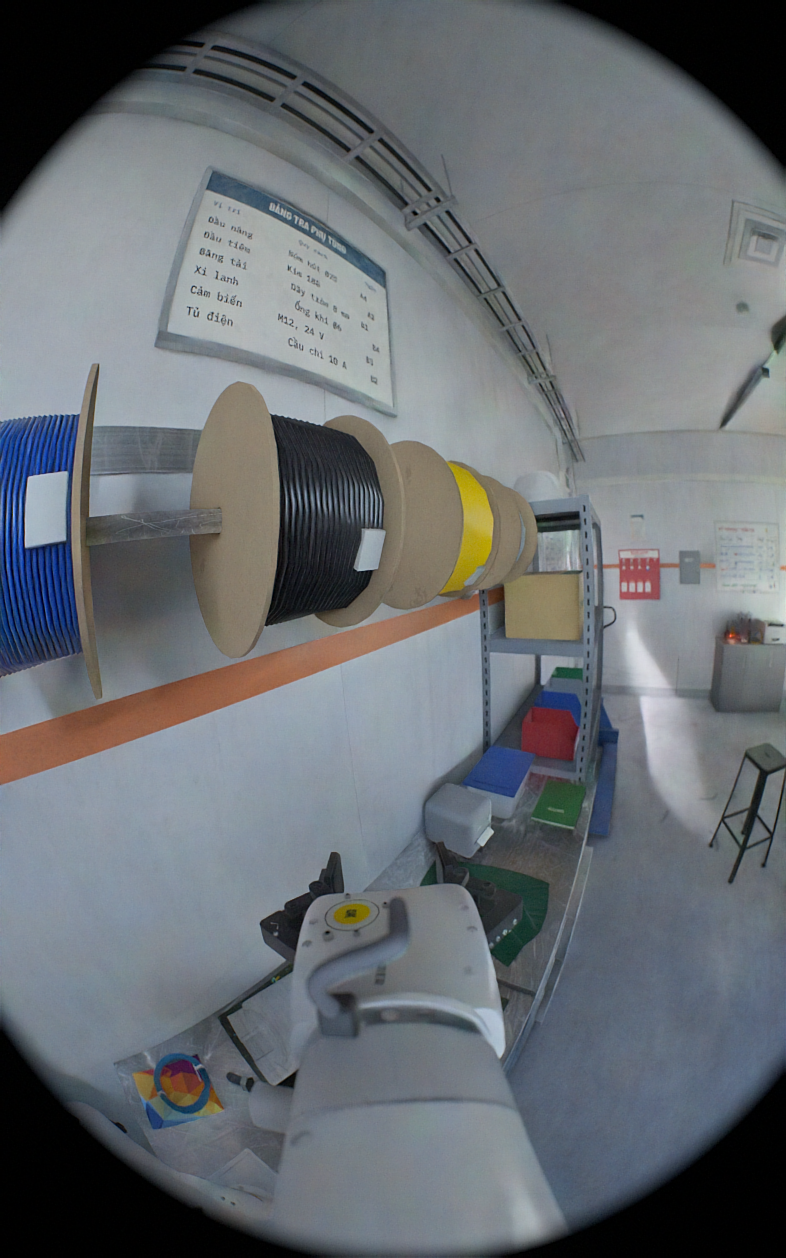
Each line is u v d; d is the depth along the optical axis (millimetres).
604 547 3902
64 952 156
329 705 673
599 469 3776
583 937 1209
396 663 858
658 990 732
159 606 392
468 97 366
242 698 509
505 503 766
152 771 369
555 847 790
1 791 146
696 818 1616
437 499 515
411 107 423
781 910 549
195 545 366
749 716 2410
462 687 1172
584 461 3884
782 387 1174
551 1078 584
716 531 2868
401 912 73
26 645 120
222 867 448
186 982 333
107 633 323
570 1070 586
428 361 977
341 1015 62
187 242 304
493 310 1308
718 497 2788
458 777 1168
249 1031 337
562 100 277
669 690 3512
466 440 1199
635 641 3778
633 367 1998
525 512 899
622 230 801
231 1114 161
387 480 378
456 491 493
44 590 122
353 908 149
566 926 728
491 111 412
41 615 124
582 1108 396
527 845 825
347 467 337
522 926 567
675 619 3393
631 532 3638
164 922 335
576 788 997
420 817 963
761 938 535
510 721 1611
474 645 1249
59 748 246
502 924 147
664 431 3112
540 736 1256
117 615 336
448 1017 75
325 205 553
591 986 932
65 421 127
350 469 344
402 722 882
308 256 530
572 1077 551
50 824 211
